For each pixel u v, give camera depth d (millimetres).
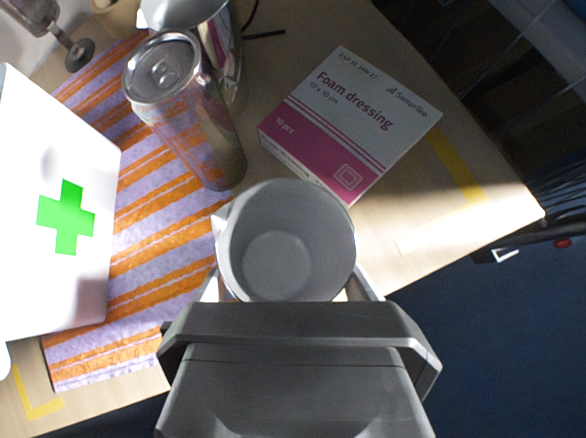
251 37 308
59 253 273
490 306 850
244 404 75
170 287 328
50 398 397
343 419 64
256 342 95
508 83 564
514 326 820
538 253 803
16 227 221
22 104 213
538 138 541
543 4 195
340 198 239
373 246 260
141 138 354
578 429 735
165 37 152
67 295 287
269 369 84
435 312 914
